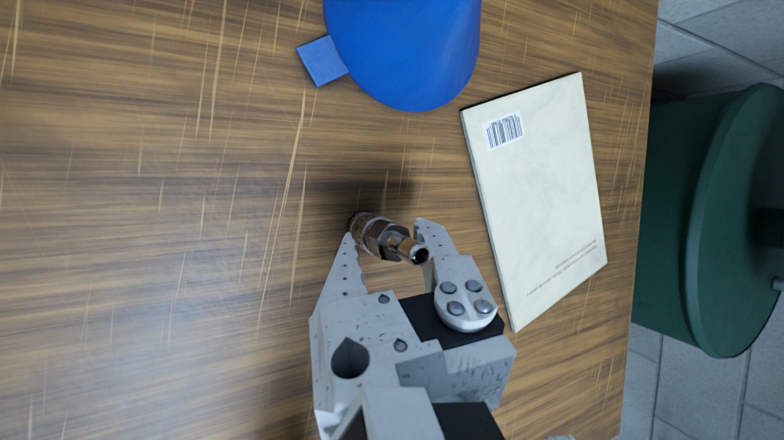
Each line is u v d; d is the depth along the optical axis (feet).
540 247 0.916
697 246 1.589
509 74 0.817
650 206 1.783
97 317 0.485
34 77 0.428
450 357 0.314
